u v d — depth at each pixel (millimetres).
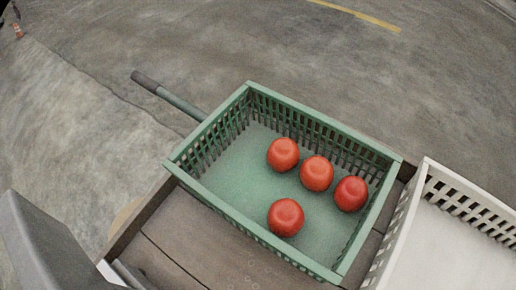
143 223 513
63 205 1335
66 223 1266
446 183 419
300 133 627
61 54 2505
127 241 484
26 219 131
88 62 2238
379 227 489
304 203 525
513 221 342
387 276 319
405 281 410
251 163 583
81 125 1715
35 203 1339
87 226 1261
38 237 131
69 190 1397
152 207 520
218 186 555
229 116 550
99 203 1345
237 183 557
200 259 473
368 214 387
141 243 490
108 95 1876
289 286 439
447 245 436
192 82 1862
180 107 716
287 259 464
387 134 1524
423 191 482
